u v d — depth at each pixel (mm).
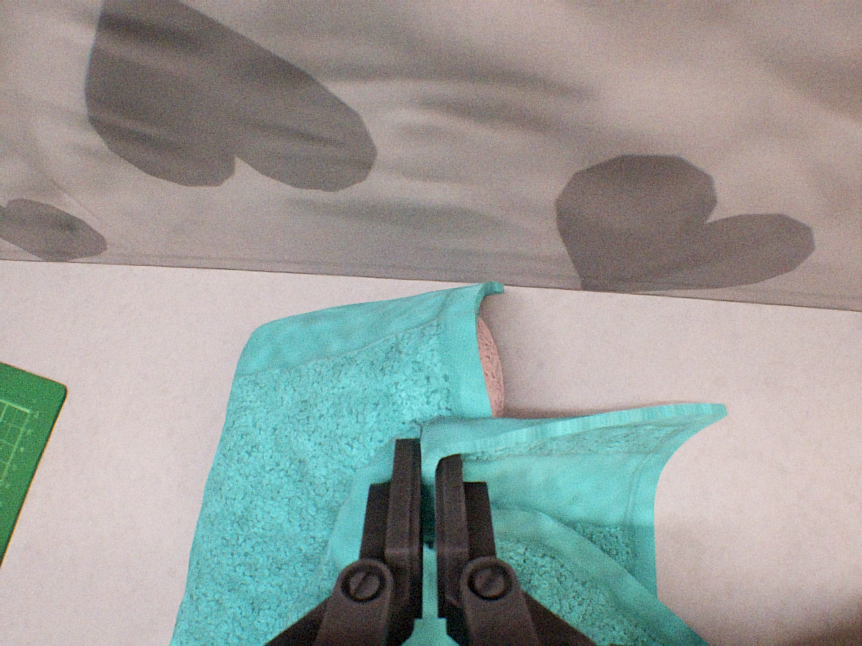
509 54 112
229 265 248
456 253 206
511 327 217
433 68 119
